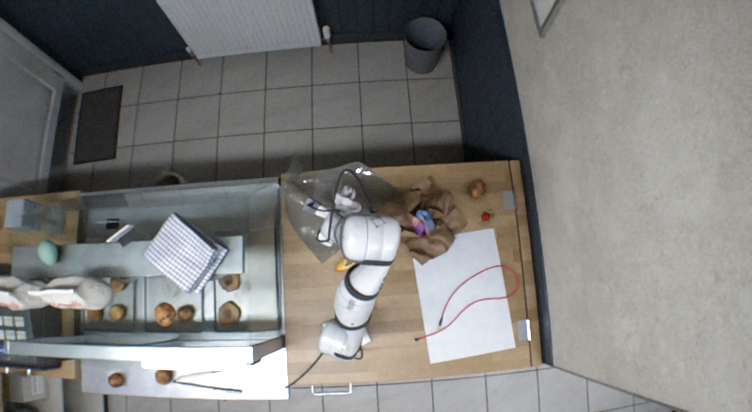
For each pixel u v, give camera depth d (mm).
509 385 2206
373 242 768
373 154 2496
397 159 2488
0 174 1906
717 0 514
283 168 2481
